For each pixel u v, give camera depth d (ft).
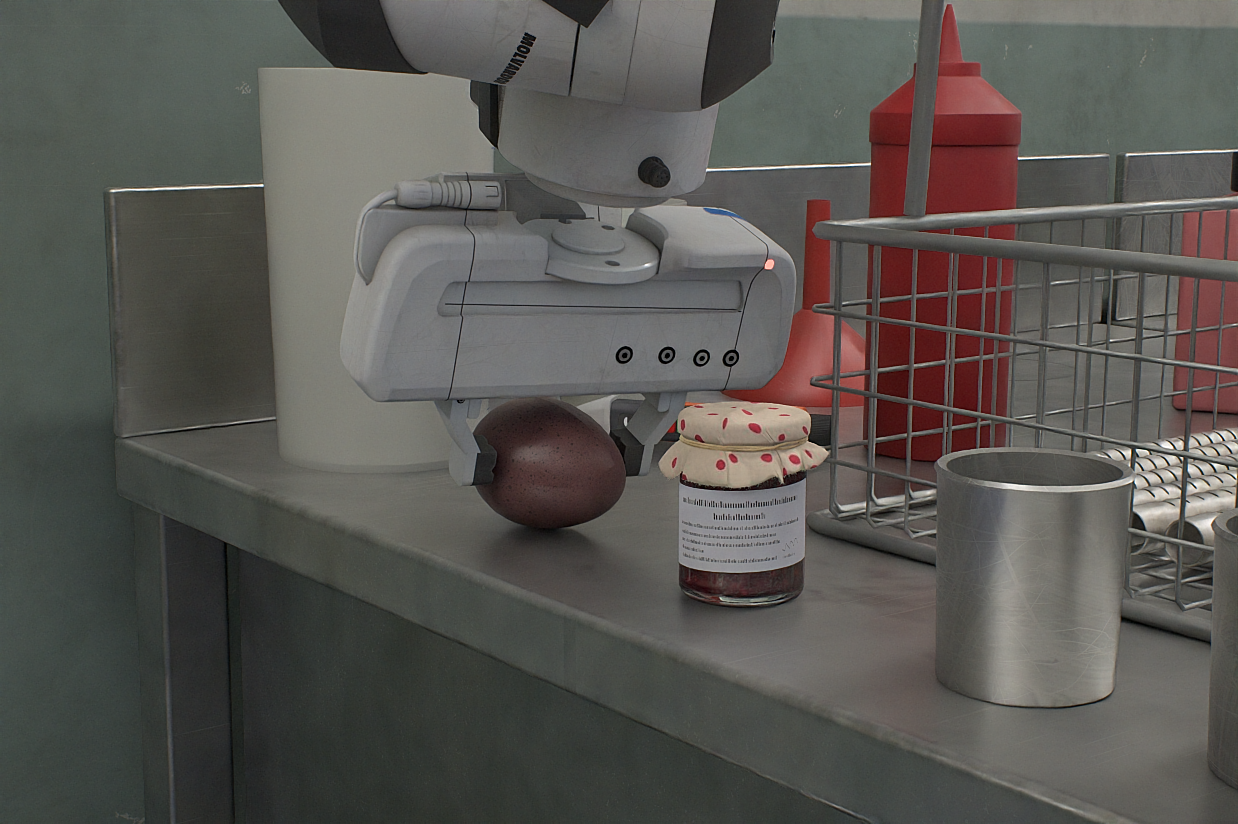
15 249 3.594
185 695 3.509
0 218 3.568
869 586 2.519
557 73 2.154
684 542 2.431
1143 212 3.207
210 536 3.493
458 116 4.148
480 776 2.896
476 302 2.564
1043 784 1.823
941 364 2.978
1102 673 2.059
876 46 4.886
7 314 3.603
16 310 3.612
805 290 4.009
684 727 2.237
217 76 3.792
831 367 3.904
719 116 4.600
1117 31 5.458
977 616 2.046
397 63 2.180
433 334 2.547
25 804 3.769
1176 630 2.308
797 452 2.387
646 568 2.603
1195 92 5.719
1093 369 4.375
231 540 3.165
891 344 3.324
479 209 2.555
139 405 3.504
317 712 3.304
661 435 2.819
